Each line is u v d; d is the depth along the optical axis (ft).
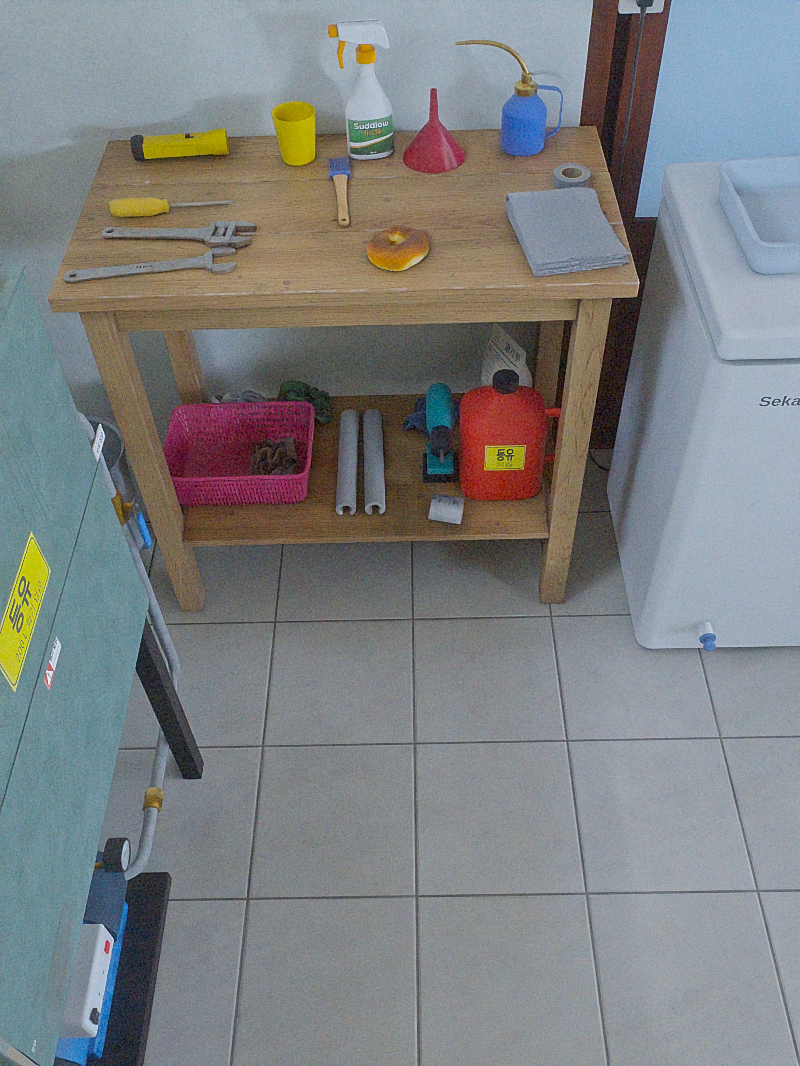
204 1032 5.176
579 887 5.622
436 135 5.445
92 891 5.043
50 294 4.843
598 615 6.873
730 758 6.126
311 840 5.853
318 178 5.501
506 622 6.857
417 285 4.804
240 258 5.001
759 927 5.447
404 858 5.764
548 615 6.886
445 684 6.539
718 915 5.497
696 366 4.977
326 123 5.824
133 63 5.550
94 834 4.026
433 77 5.618
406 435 6.994
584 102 5.768
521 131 5.472
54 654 3.630
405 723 6.354
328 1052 5.096
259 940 5.479
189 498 6.513
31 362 3.480
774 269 4.741
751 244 4.737
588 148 5.632
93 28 5.403
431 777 6.099
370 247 4.897
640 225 6.475
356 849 5.809
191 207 5.337
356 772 6.136
